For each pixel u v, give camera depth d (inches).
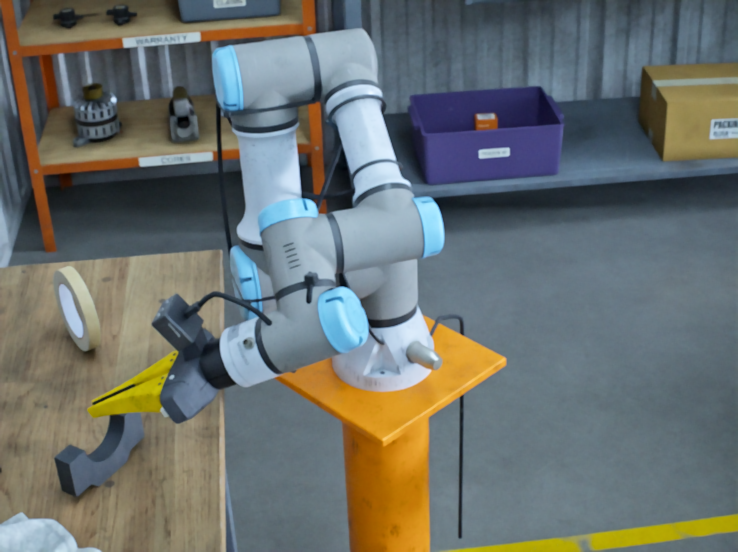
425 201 47.85
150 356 61.66
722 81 143.29
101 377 60.14
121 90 152.78
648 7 154.94
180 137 139.85
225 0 132.18
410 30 153.10
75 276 60.33
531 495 101.94
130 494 52.27
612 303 127.99
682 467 104.11
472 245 140.00
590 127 151.12
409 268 54.58
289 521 100.21
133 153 138.18
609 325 124.34
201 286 67.58
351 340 44.66
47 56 148.18
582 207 147.18
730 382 114.69
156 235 144.76
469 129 148.02
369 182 47.94
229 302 130.97
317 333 44.67
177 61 151.72
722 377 115.47
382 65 154.40
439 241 47.48
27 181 154.60
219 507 51.40
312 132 138.13
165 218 148.49
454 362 58.14
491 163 137.87
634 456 105.79
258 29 131.48
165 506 51.53
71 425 56.72
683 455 105.54
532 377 116.95
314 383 57.04
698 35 157.64
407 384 56.42
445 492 102.77
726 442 106.78
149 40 130.57
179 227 146.33
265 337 45.49
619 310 126.74
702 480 102.44
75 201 153.44
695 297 128.33
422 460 60.06
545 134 136.65
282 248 45.95
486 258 137.29
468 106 146.59
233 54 49.30
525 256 137.36
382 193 47.48
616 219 144.21
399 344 55.73
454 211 147.44
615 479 103.21
